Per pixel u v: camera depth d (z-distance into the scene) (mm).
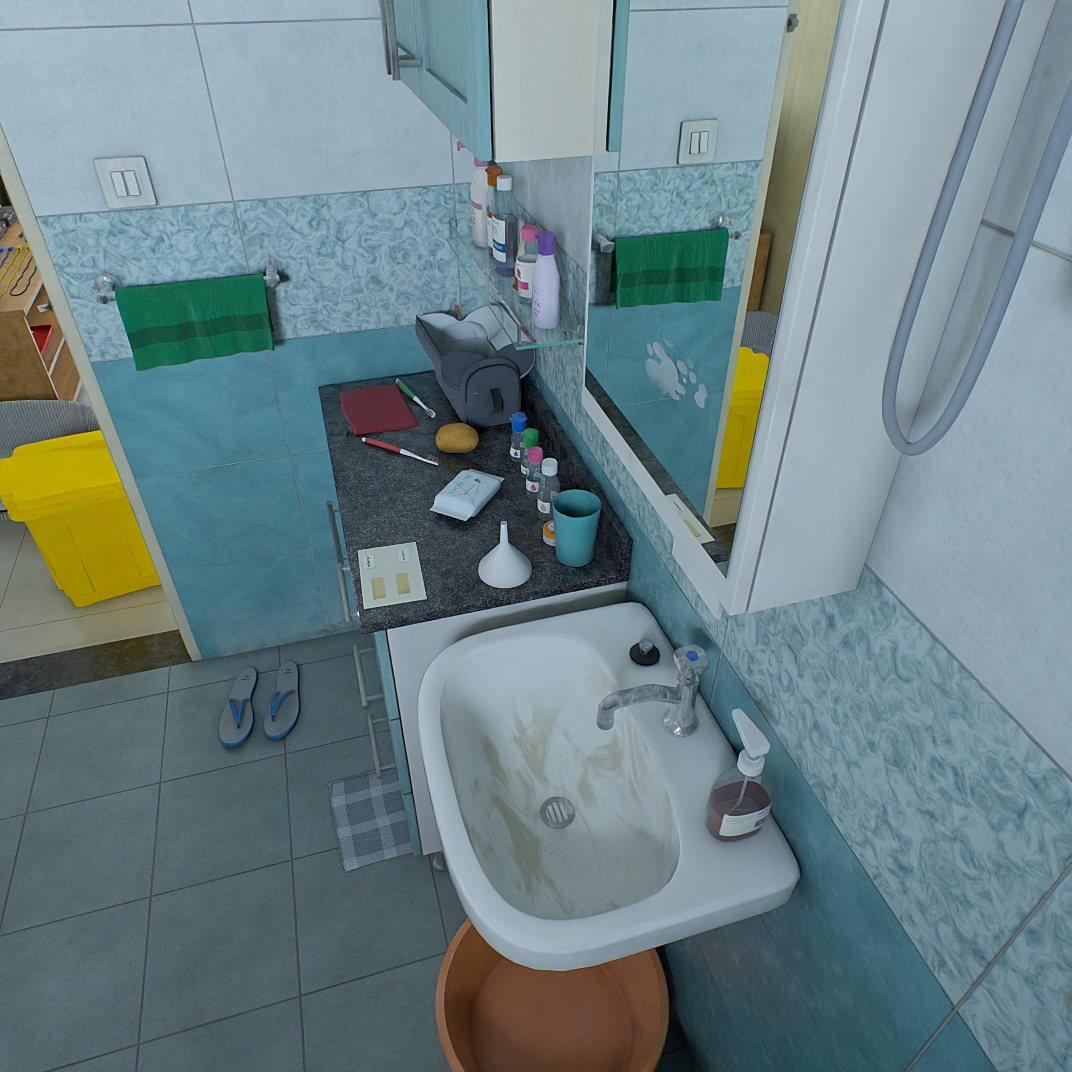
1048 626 535
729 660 1022
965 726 628
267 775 1976
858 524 679
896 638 691
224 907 1715
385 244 1726
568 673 1244
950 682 636
